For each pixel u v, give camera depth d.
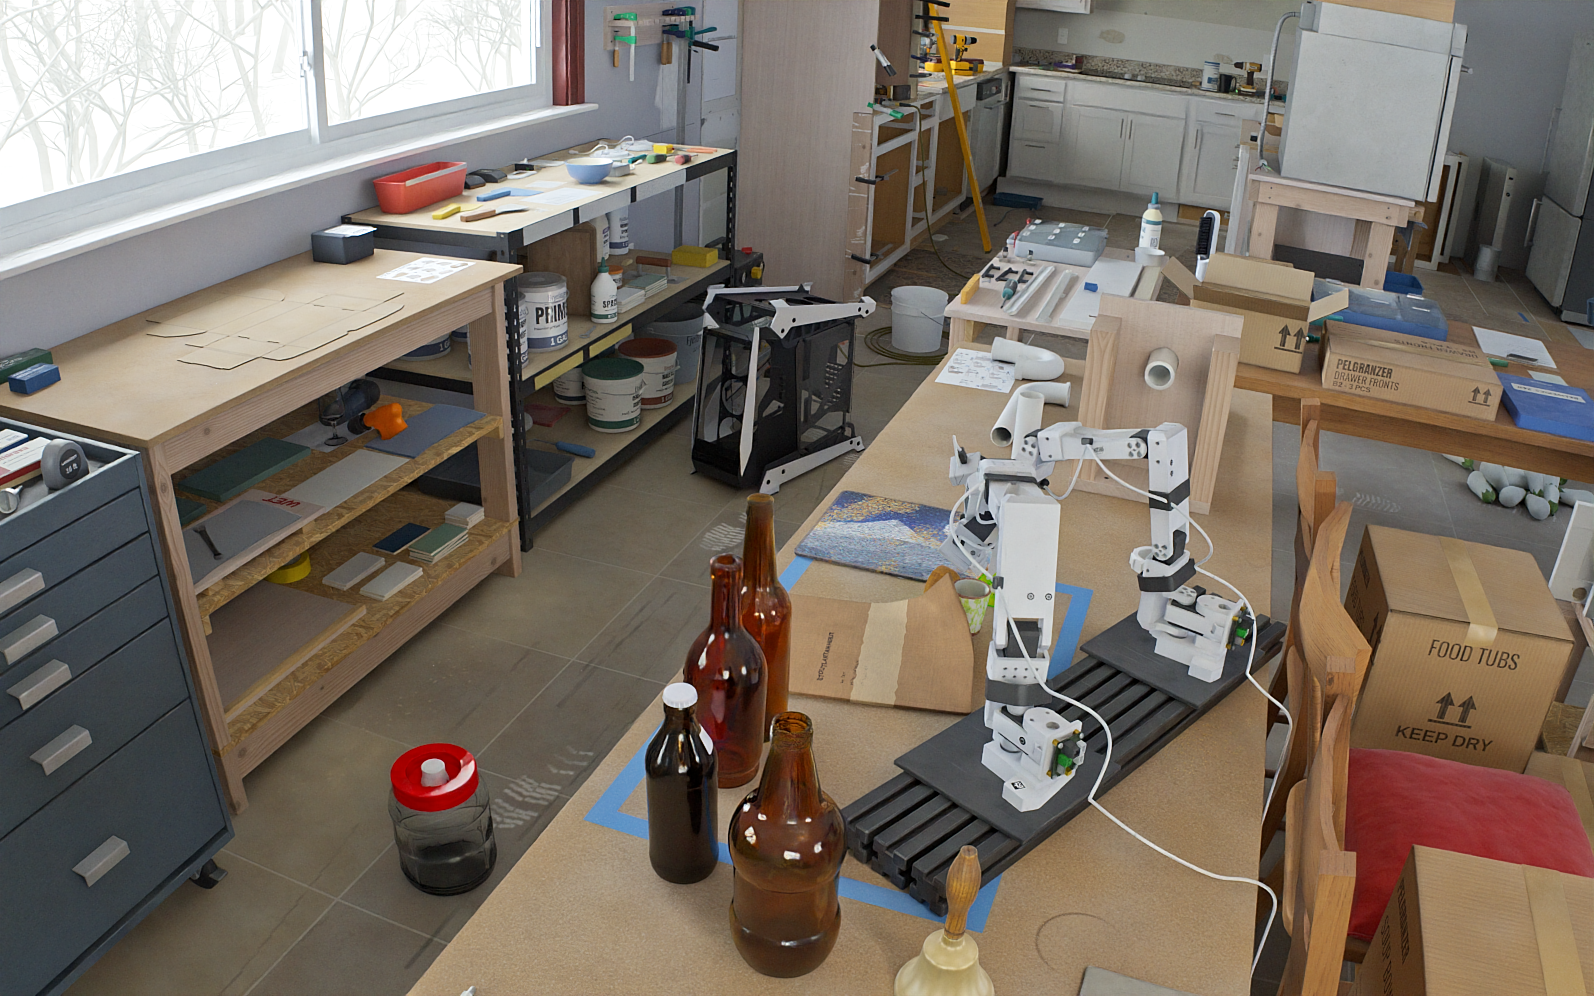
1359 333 2.779
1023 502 1.084
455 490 3.370
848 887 1.041
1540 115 7.303
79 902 1.679
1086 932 1.000
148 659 1.773
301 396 2.253
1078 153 7.934
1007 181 8.263
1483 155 7.559
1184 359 1.778
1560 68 7.123
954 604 1.403
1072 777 1.123
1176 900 1.038
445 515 3.132
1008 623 1.107
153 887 1.843
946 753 1.149
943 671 1.351
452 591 2.920
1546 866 1.466
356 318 2.426
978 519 1.227
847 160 5.382
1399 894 1.297
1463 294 6.879
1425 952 1.137
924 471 1.858
